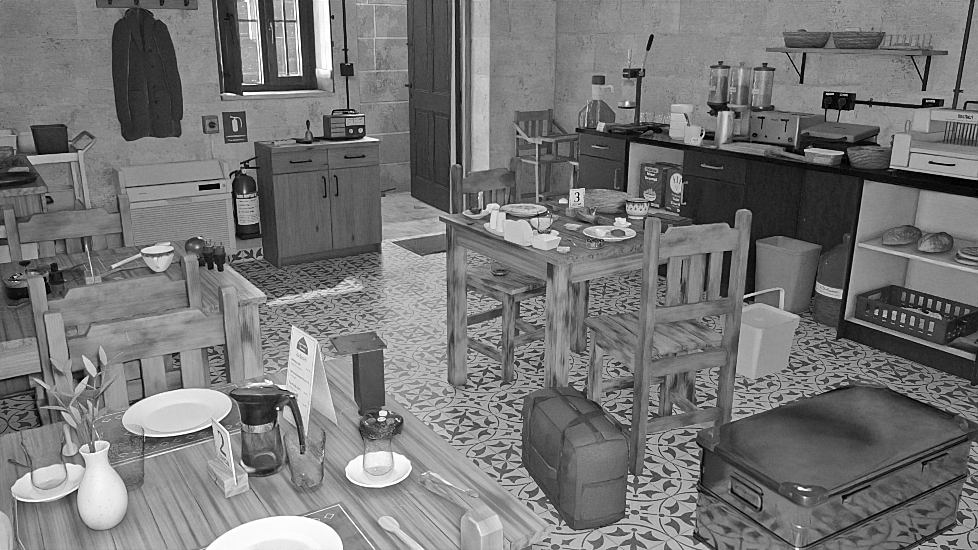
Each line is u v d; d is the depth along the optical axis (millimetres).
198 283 2073
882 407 2535
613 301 4601
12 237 2650
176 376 2113
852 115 4363
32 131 4179
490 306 4500
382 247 5723
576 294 3771
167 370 2100
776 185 4509
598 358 3000
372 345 1538
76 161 4216
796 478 2124
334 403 1627
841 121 4422
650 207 5126
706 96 5186
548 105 6475
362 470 1365
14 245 2659
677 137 4808
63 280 2261
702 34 5135
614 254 2821
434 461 1409
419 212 6860
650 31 5502
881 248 3797
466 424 3138
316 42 5330
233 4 4711
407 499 1293
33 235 2691
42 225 2698
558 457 2466
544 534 1225
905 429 2394
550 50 6354
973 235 3924
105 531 1204
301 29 5381
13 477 1348
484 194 3650
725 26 4974
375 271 5145
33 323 2058
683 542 2417
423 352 3843
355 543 1174
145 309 2025
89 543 1176
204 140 5016
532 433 2659
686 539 2432
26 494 1283
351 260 5390
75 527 1214
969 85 3841
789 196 4604
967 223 3939
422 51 6844
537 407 2636
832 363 3752
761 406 3310
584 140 5410
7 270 2511
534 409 2652
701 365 2758
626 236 2958
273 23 5223
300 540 1167
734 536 2291
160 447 1441
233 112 5069
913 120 3723
